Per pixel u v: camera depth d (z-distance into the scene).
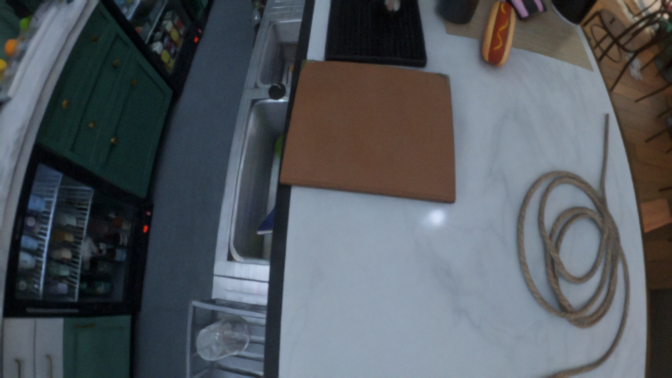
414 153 0.307
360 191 0.302
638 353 0.227
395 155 0.307
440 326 0.267
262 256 0.743
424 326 0.269
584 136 0.319
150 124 1.344
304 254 0.294
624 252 0.269
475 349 0.258
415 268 0.285
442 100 0.325
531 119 0.327
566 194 0.297
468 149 0.318
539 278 0.273
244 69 1.653
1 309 0.442
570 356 0.243
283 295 0.283
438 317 0.270
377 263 0.288
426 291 0.278
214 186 1.447
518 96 0.338
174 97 1.634
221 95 1.608
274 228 0.304
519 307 0.266
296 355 0.266
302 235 0.299
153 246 1.370
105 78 0.954
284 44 0.788
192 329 0.408
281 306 0.282
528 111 0.331
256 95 0.645
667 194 1.294
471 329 0.264
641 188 1.325
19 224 0.559
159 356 1.207
